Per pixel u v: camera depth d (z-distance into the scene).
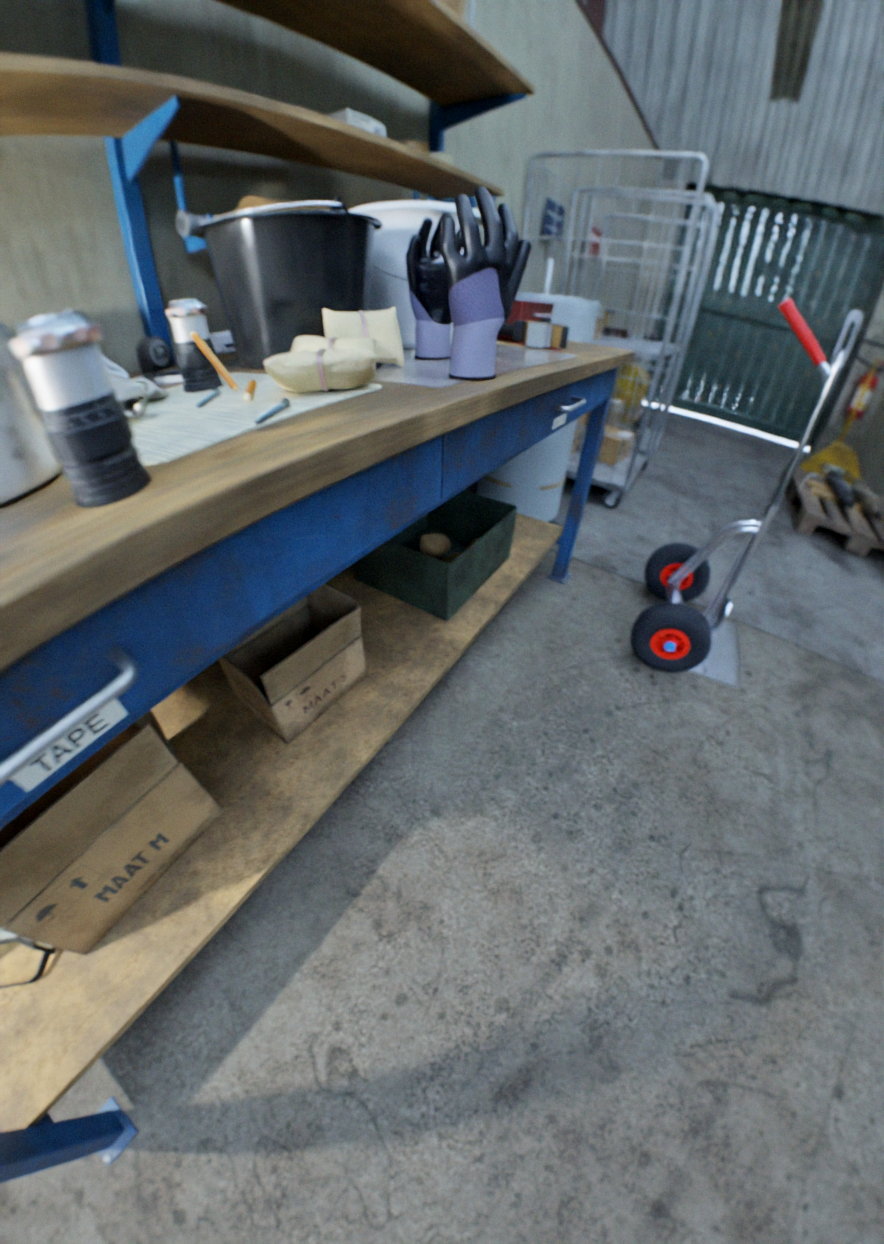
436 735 1.141
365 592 1.264
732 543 2.048
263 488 0.281
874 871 0.787
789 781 1.009
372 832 0.929
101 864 0.508
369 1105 0.531
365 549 0.493
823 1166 0.377
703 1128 0.471
